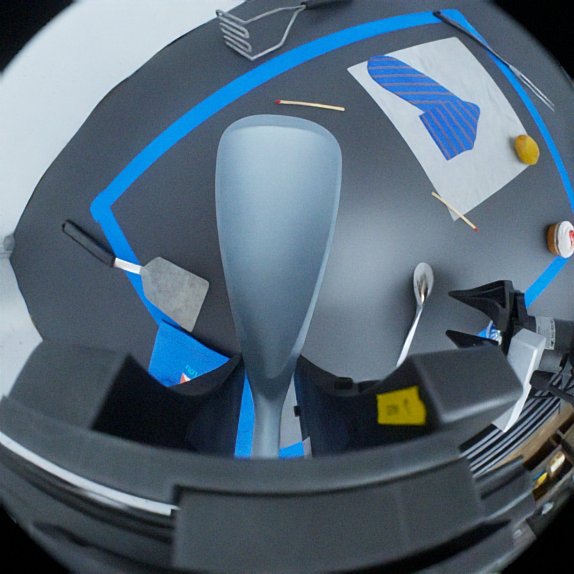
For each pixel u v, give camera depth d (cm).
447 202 28.9
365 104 27.4
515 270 29.5
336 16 23.9
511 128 24.7
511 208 27.8
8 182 25.1
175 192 31.6
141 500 38.4
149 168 31.2
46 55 12.3
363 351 33.8
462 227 29.4
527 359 11.7
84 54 17.5
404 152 28.3
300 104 28.0
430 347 33.0
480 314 31.4
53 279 36.2
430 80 25.0
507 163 26.3
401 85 25.8
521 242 28.6
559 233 24.2
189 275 32.0
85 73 21.2
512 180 26.8
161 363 36.3
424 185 28.9
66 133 28.7
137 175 31.4
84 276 35.3
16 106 14.8
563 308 29.3
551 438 114.0
